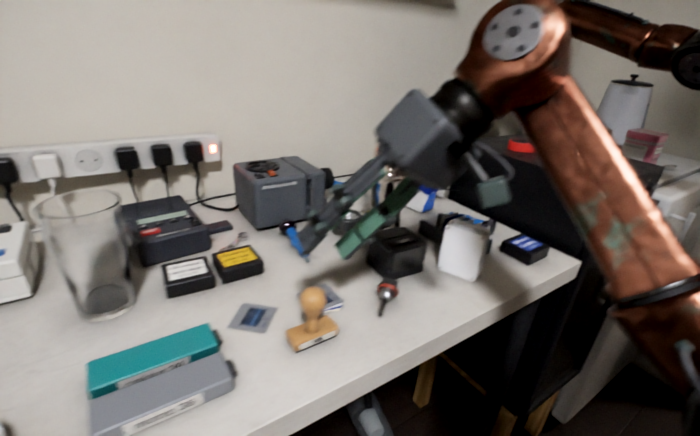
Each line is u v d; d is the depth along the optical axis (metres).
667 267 0.297
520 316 0.745
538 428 1.181
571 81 0.345
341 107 0.957
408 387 1.349
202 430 0.351
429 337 0.484
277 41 0.801
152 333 0.458
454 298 0.563
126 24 0.645
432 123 0.321
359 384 0.426
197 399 0.368
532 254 0.654
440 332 0.494
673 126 1.266
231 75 0.776
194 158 0.746
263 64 0.804
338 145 0.999
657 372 1.444
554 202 0.736
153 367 0.389
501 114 0.338
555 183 0.348
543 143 0.354
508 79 0.306
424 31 1.008
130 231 0.602
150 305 0.504
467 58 0.325
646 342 0.303
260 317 0.496
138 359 0.396
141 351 0.406
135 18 0.649
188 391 0.365
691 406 0.270
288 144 0.914
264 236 0.699
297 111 0.893
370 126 1.034
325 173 0.802
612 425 1.257
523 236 0.714
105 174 0.718
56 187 0.682
